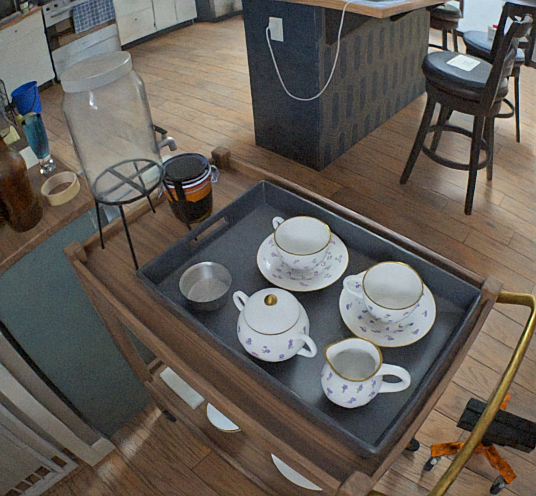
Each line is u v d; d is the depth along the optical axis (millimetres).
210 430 989
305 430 522
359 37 1900
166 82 3210
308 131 2055
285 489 863
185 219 753
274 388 527
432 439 1150
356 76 2036
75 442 1037
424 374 554
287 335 546
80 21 3284
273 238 743
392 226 1851
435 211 1903
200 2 4320
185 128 2612
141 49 3988
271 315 543
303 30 1699
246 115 2670
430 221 1857
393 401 531
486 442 981
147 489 1099
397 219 1881
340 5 1463
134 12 3793
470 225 1819
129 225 841
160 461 1175
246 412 526
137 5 3750
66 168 913
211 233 773
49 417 920
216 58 3511
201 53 3654
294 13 1669
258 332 543
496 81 1384
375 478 440
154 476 1135
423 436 1164
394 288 641
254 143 2415
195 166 776
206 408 976
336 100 1996
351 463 481
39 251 776
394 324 613
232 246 766
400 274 628
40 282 807
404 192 2015
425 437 1160
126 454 1190
